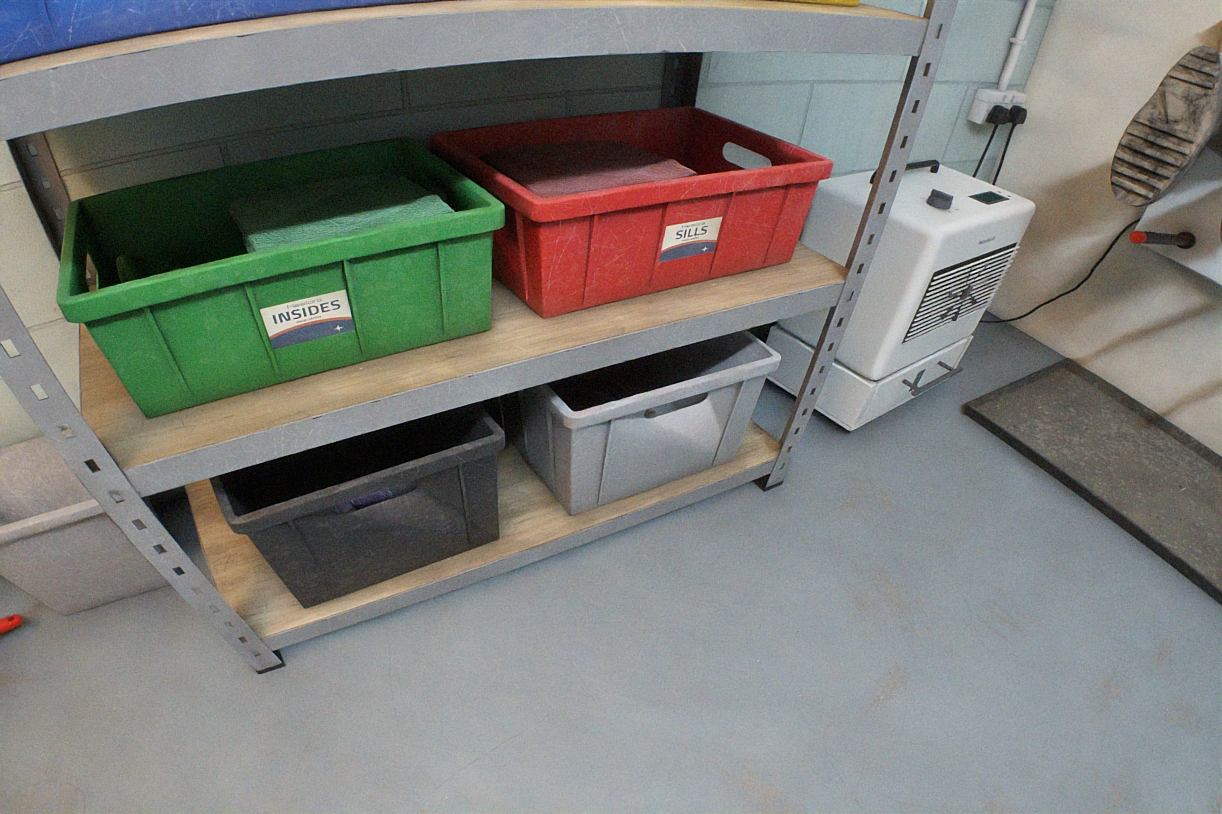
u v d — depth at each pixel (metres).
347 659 0.903
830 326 0.922
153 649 0.875
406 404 0.657
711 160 0.931
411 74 0.803
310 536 0.755
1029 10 1.187
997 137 1.489
